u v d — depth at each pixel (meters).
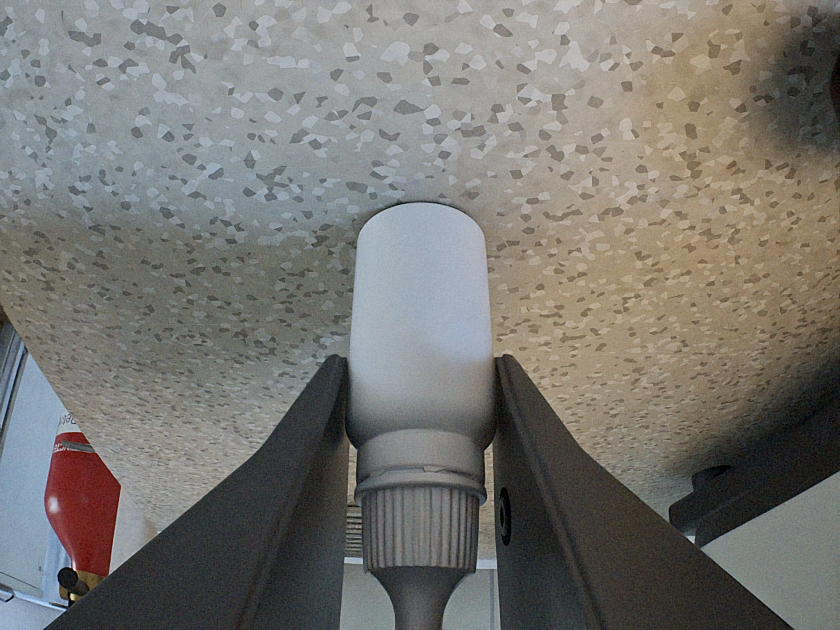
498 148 0.091
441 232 0.097
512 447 0.079
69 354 0.148
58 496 0.470
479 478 0.082
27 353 1.991
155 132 0.088
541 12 0.071
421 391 0.082
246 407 0.171
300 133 0.089
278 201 0.101
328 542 0.078
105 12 0.069
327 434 0.078
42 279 0.120
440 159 0.093
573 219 0.104
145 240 0.109
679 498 0.255
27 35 0.070
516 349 0.141
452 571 0.074
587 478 0.064
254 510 0.060
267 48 0.076
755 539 0.168
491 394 0.088
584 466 0.066
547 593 0.059
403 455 0.079
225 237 0.109
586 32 0.073
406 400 0.081
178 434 0.191
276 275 0.118
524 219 0.104
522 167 0.094
